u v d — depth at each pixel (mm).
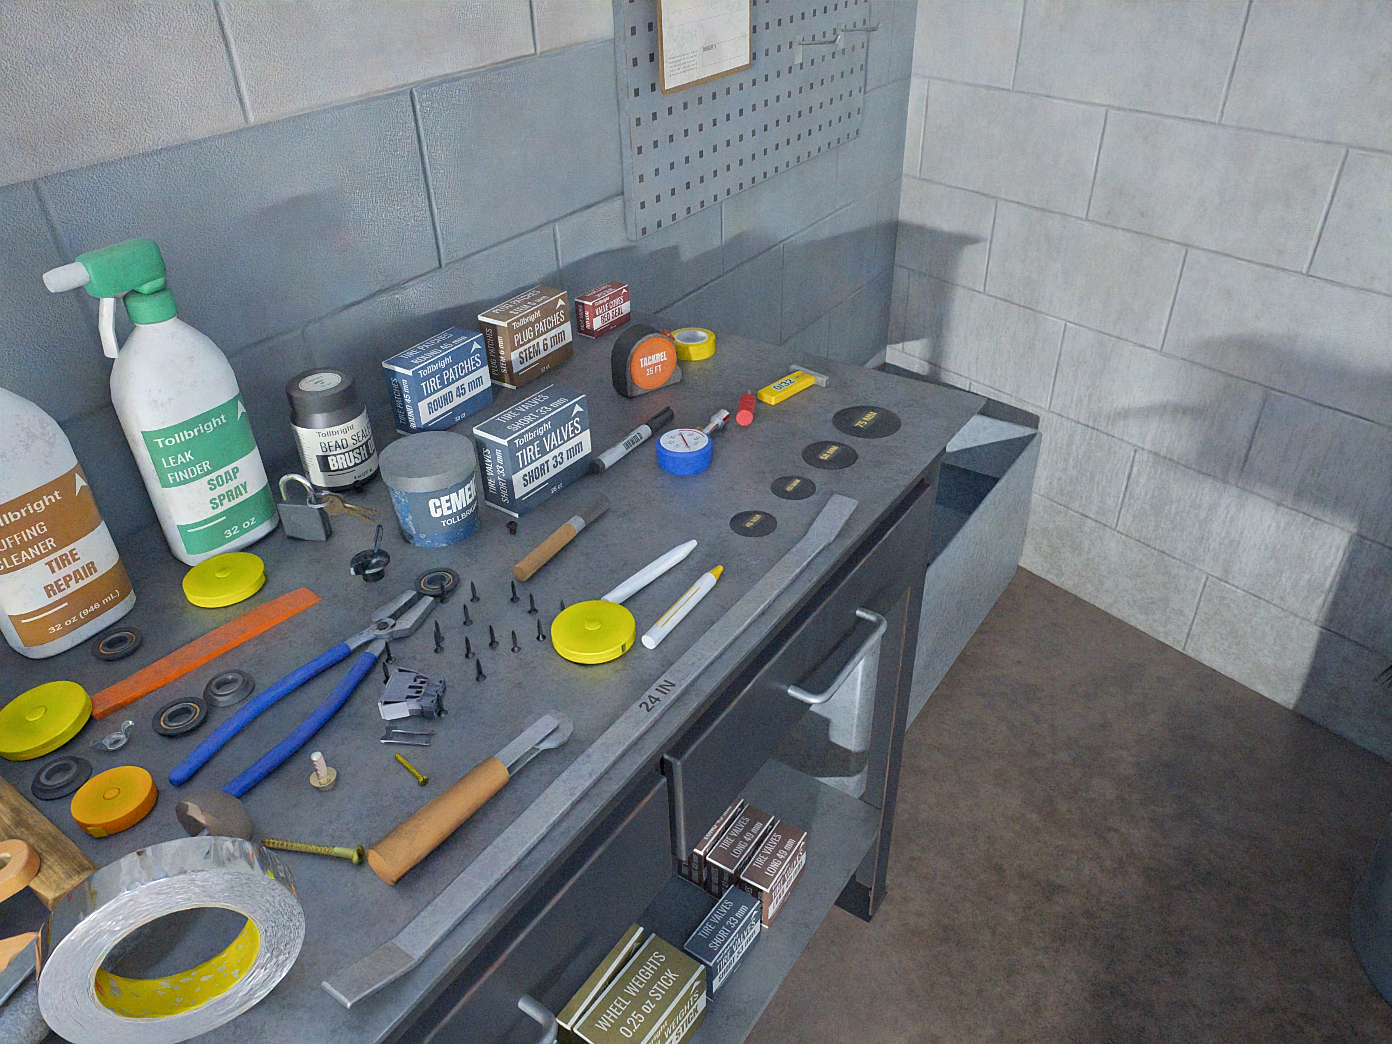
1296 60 1537
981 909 1611
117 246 779
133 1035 522
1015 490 2000
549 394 985
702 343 1236
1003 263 2086
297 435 978
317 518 922
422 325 1202
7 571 758
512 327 1150
